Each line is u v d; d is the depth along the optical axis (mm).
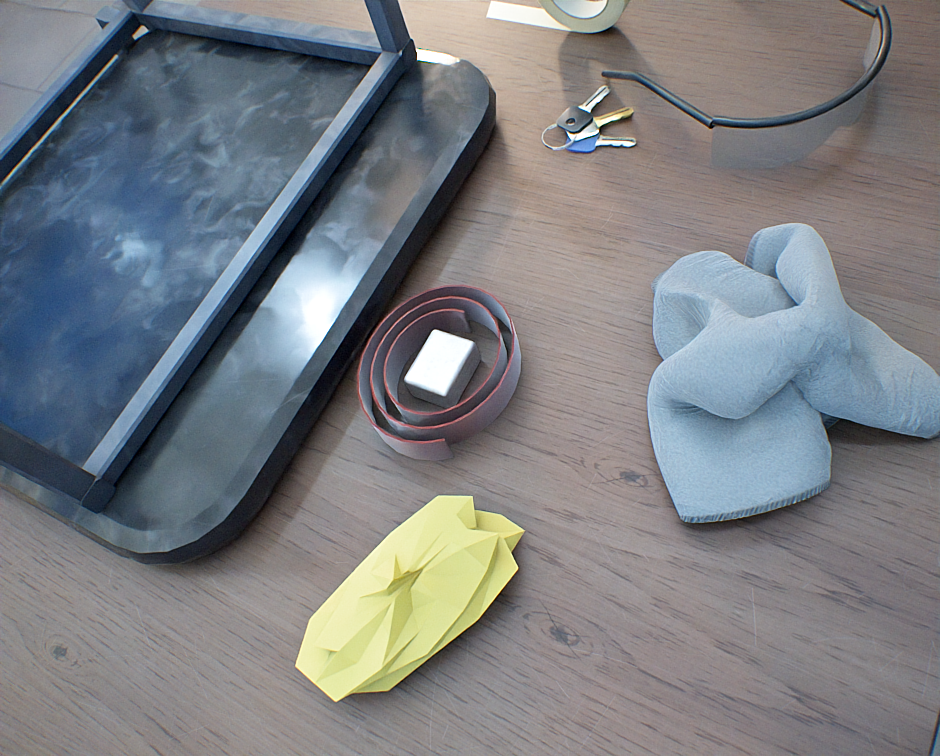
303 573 473
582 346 505
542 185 579
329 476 501
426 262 569
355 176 585
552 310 523
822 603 399
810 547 413
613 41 636
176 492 486
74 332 574
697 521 420
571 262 539
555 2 638
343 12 741
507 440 485
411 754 409
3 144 679
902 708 369
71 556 517
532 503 461
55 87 703
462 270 558
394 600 410
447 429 476
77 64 713
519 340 518
